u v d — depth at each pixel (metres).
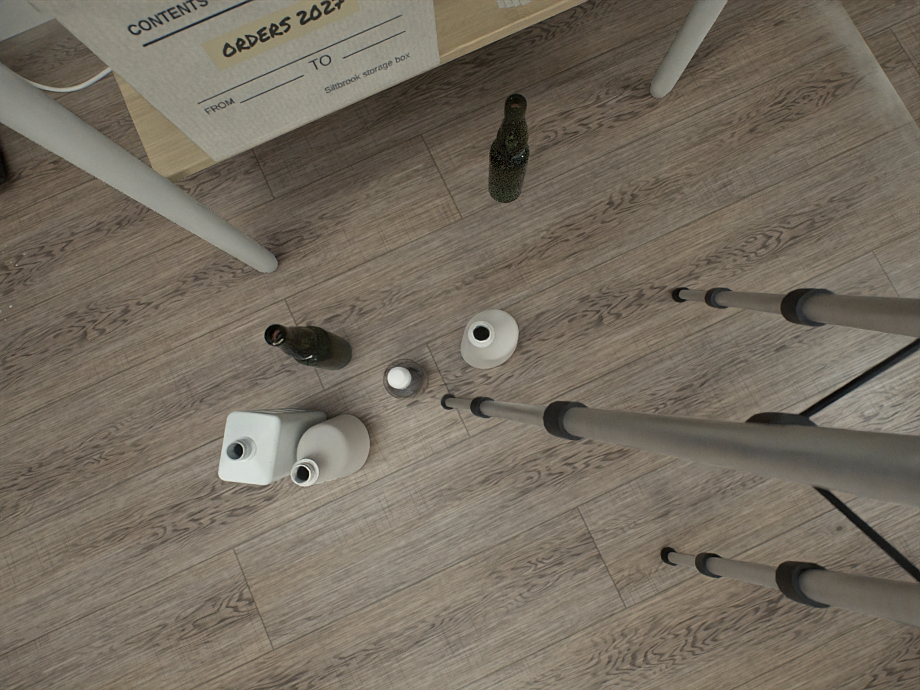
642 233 0.753
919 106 0.767
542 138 0.773
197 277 0.758
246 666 0.693
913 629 0.682
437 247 0.756
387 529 0.711
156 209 0.492
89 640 0.701
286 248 0.760
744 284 0.741
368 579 0.703
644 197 0.759
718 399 0.723
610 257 0.749
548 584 0.698
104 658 0.698
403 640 0.693
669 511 0.706
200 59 0.403
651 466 0.714
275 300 0.752
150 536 0.716
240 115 0.479
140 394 0.739
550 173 0.766
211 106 0.453
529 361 0.734
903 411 0.716
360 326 0.745
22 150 0.787
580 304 0.742
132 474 0.726
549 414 0.351
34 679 0.696
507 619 0.694
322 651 0.693
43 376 0.745
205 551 0.712
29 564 0.714
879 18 0.785
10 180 0.781
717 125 0.770
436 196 0.765
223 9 0.371
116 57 0.370
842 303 0.302
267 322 0.748
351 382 0.735
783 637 0.684
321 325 0.746
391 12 0.442
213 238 0.586
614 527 0.705
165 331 0.749
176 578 0.708
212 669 0.693
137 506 0.721
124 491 0.723
